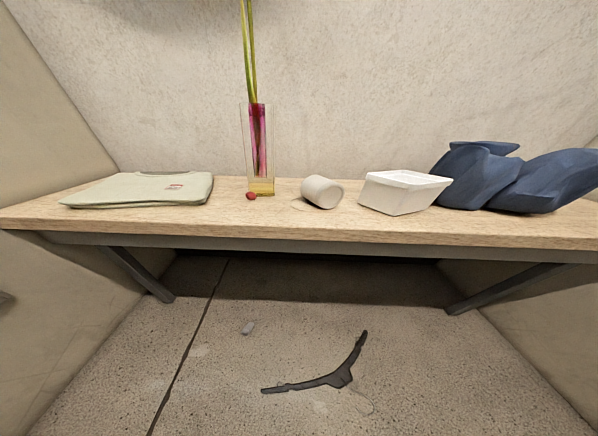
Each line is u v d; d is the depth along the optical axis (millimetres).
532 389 502
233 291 765
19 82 362
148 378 503
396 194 325
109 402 459
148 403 459
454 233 312
